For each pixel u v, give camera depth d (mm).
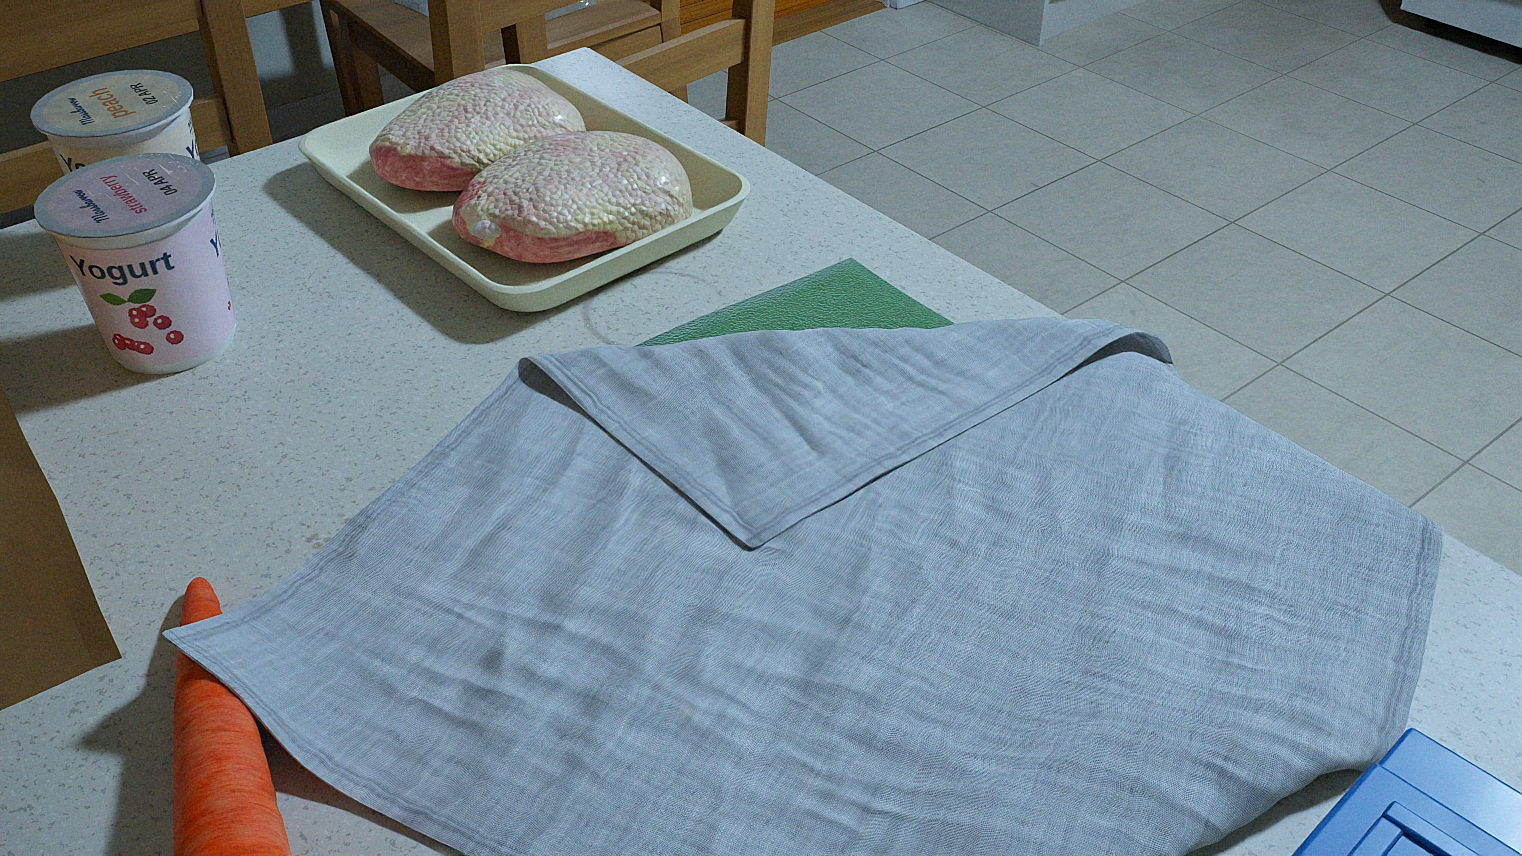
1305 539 495
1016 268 2320
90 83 639
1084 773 400
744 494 512
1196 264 2326
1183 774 397
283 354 593
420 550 493
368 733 429
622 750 423
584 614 468
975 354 577
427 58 1926
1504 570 485
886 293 624
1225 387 2054
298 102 2390
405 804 408
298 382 577
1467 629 463
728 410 550
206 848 362
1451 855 302
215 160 2336
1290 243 2378
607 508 511
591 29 2003
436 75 1104
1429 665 451
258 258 656
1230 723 414
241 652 438
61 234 531
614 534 499
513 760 420
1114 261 2335
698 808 406
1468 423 1982
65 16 1054
